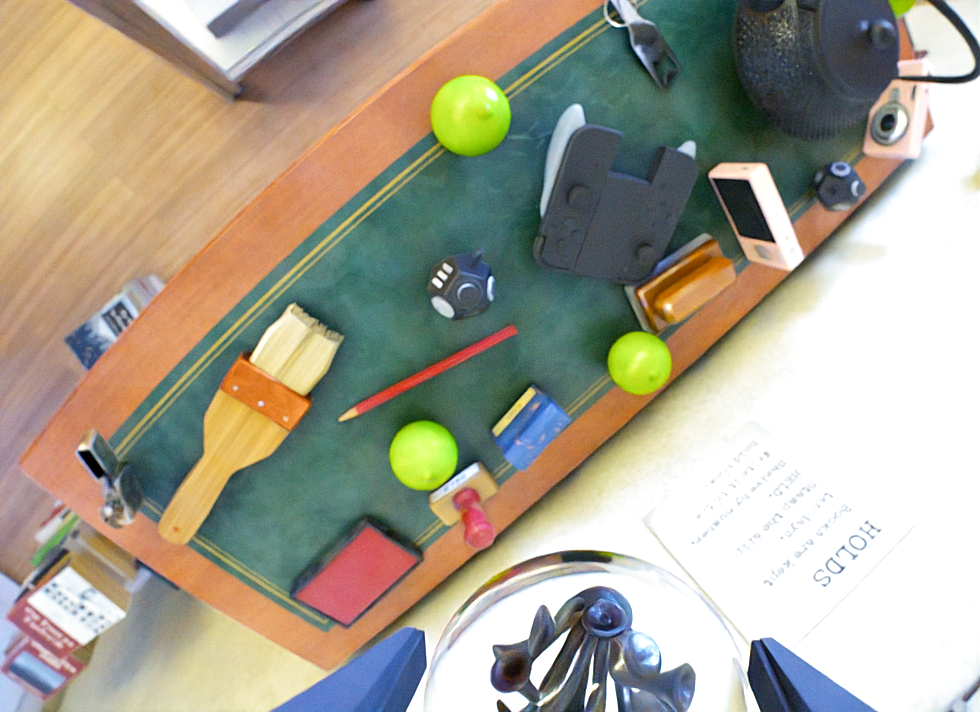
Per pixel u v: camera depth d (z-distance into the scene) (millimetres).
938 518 287
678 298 424
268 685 584
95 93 911
